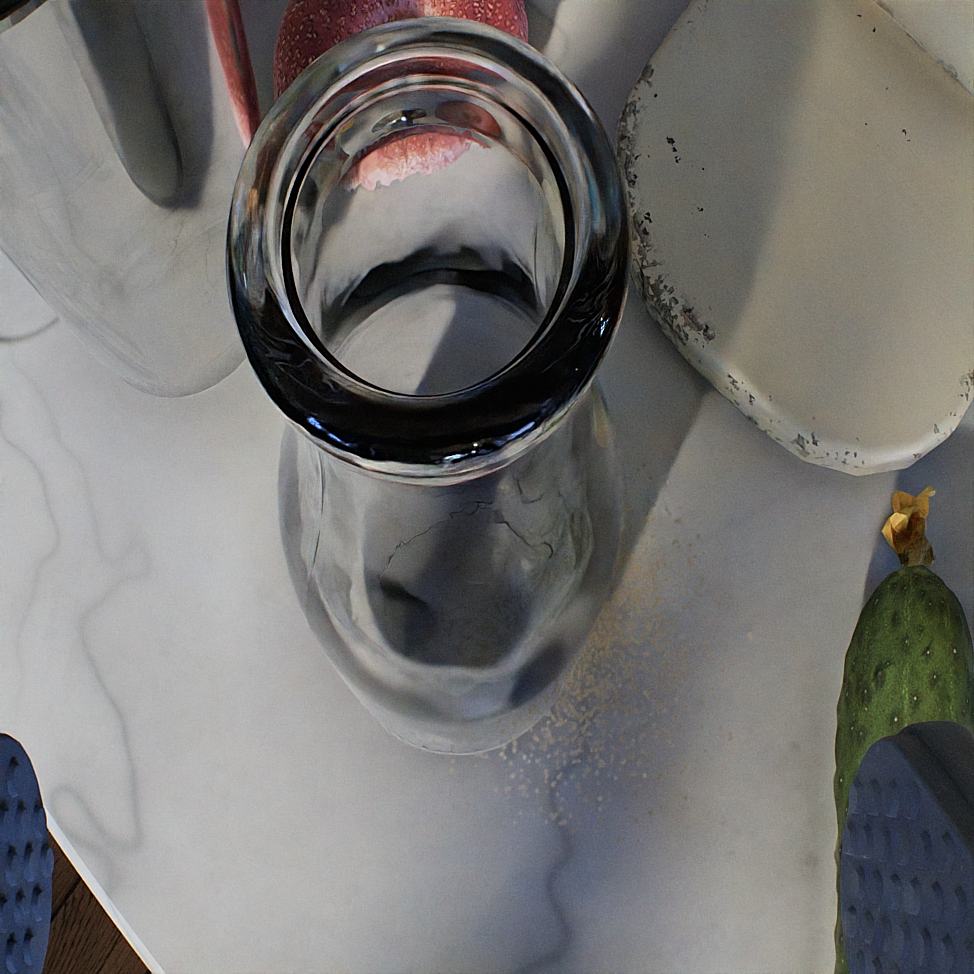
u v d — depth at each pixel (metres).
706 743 0.292
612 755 0.291
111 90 0.183
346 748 0.293
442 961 0.277
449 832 0.287
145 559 0.308
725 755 0.291
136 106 0.194
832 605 0.301
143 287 0.248
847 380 0.298
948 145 0.320
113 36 0.173
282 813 0.289
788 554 0.305
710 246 0.310
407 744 0.293
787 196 0.314
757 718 0.293
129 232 0.225
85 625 0.303
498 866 0.284
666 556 0.306
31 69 0.163
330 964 0.277
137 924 0.280
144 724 0.295
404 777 0.291
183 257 0.248
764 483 0.311
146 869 0.284
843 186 0.315
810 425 0.294
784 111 0.322
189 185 0.229
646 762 0.291
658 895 0.281
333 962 0.278
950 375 0.298
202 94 0.214
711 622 0.301
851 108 0.323
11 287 0.334
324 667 0.299
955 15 0.296
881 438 0.293
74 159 0.193
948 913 0.072
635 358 0.322
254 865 0.285
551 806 0.288
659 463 0.313
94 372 0.324
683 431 0.316
